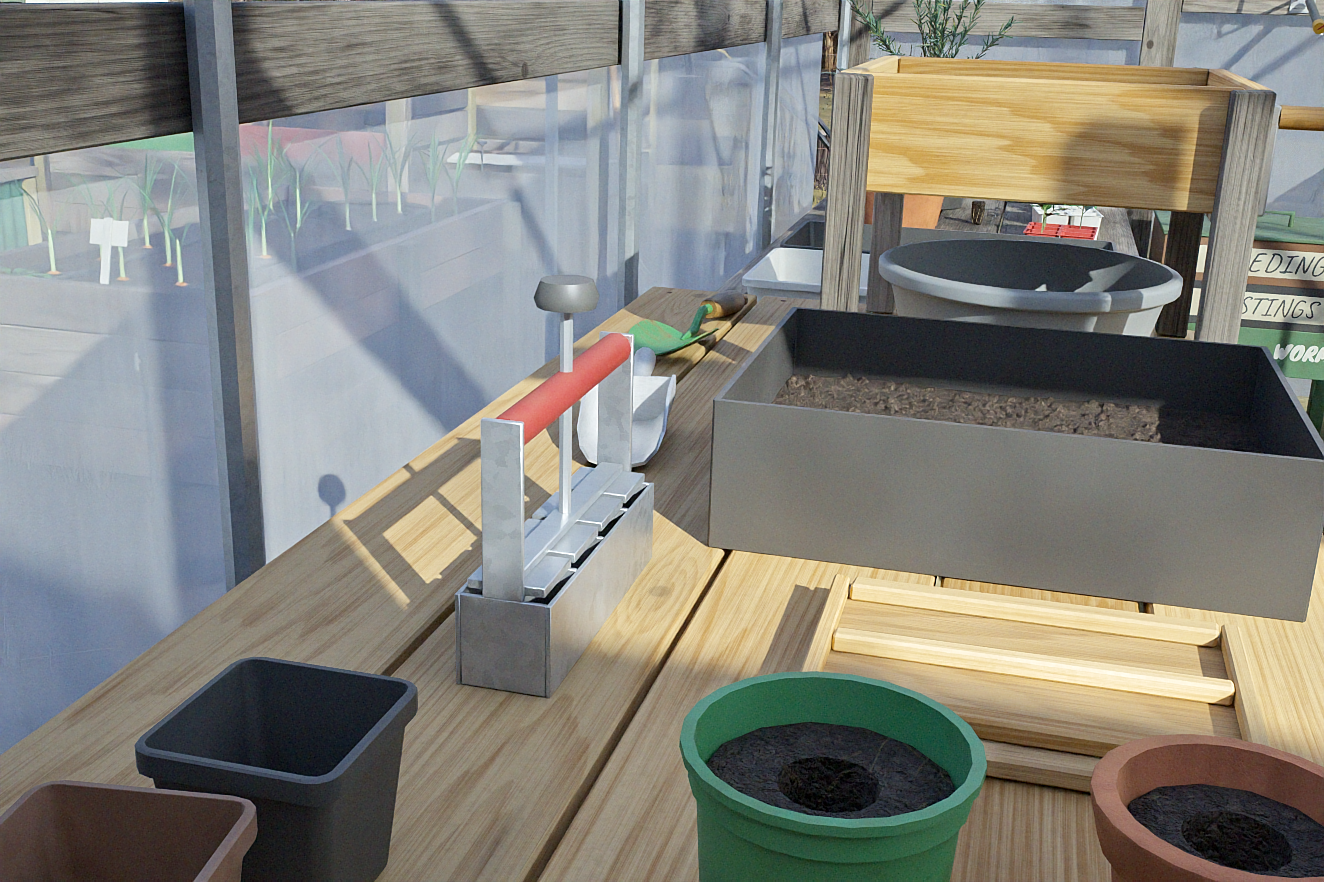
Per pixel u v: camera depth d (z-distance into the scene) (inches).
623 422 38.00
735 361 60.00
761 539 39.49
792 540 39.26
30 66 34.12
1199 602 36.78
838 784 21.92
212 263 41.20
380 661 32.79
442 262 182.03
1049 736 28.61
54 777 27.73
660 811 27.21
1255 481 35.52
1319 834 21.07
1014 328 48.25
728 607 36.22
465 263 189.53
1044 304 53.90
